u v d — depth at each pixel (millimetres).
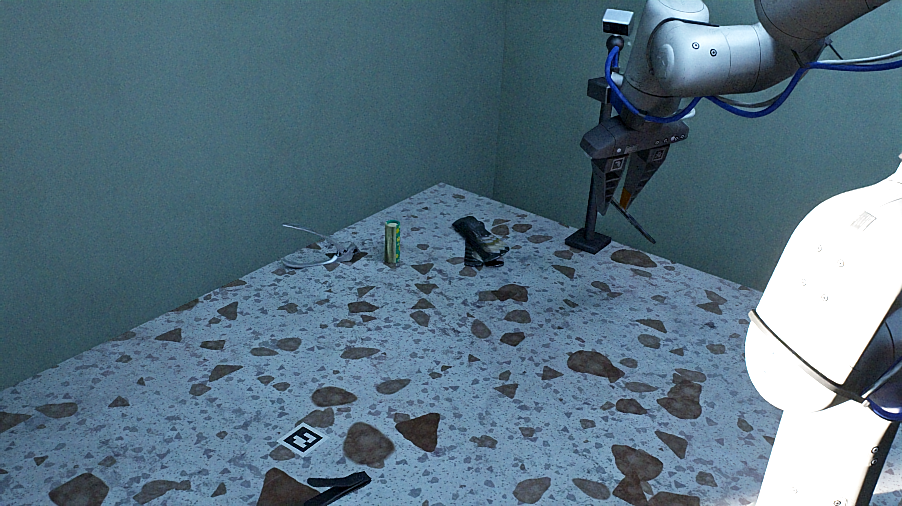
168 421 995
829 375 651
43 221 1103
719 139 1676
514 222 1520
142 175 1207
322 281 1301
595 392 1085
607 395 1081
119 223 1200
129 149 1176
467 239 1441
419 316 1226
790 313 661
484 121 1925
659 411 1057
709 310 1281
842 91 1510
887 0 704
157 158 1219
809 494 778
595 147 1040
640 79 998
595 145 1041
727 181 1697
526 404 1056
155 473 918
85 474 911
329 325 1193
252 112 1341
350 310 1231
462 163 1904
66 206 1123
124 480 906
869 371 673
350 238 1433
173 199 1266
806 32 763
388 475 933
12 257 1083
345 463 946
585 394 1080
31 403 1011
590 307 1271
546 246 1443
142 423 989
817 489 772
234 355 1118
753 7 1548
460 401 1055
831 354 641
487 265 1364
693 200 1756
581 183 1902
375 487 915
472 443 986
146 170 1210
